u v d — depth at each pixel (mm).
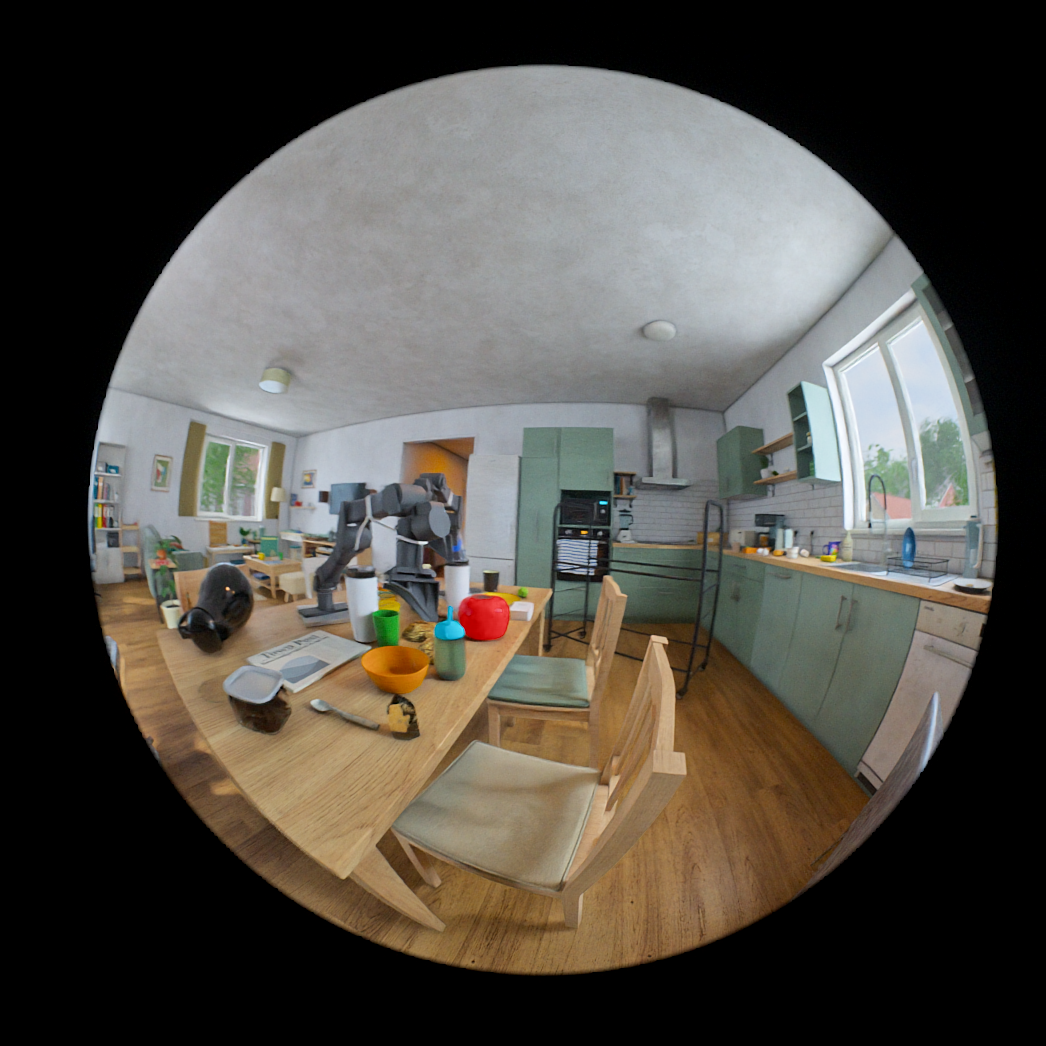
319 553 4144
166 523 1723
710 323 1771
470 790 478
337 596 1012
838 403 1305
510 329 2213
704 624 2854
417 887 277
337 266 1101
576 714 942
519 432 3959
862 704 502
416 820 347
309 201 454
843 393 1249
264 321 1301
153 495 1399
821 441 1376
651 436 3512
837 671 757
